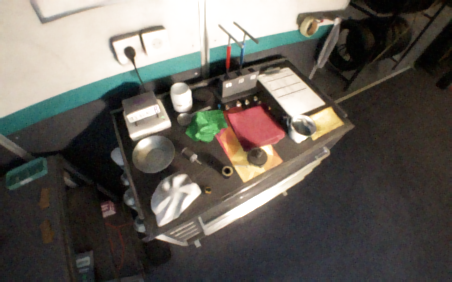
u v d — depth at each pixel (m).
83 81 0.608
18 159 0.669
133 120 0.631
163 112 0.694
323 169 1.679
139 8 0.530
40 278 0.460
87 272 0.708
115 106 0.759
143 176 0.599
